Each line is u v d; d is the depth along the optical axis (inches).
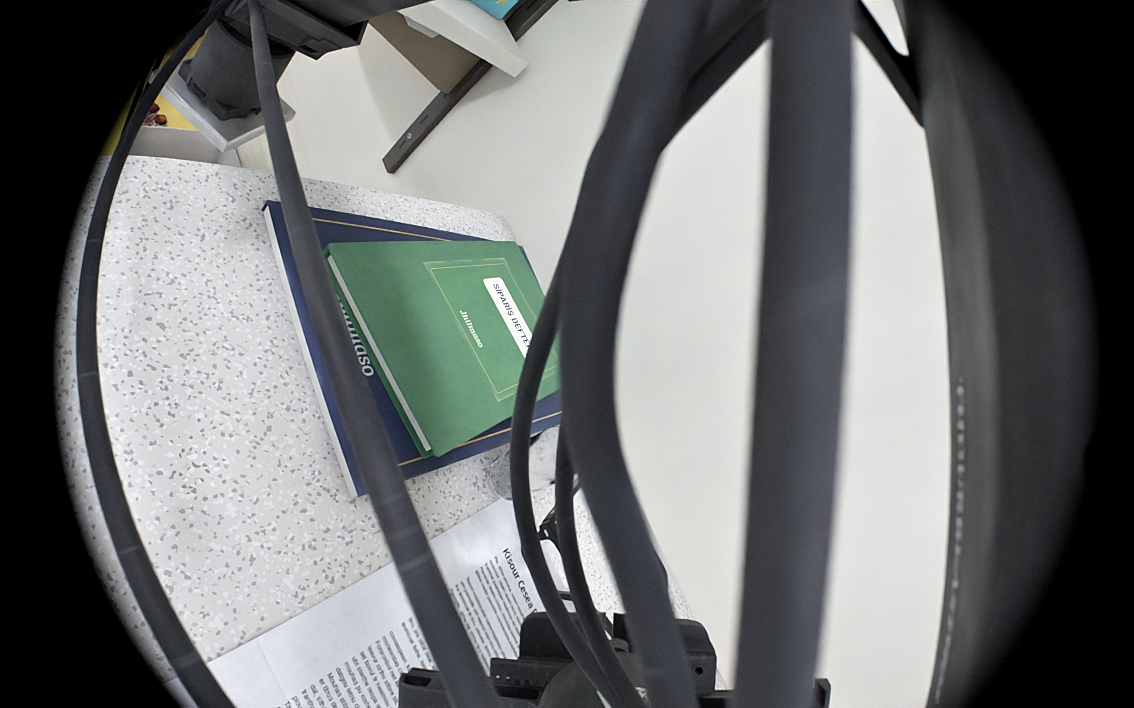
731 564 18.29
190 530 7.57
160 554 6.99
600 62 17.92
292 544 8.93
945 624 2.33
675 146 16.99
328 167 27.94
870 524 15.41
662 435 19.02
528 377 4.68
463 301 14.83
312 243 3.65
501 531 13.35
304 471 9.78
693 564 19.16
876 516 15.27
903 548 14.91
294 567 8.76
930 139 2.55
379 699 8.76
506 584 12.66
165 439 7.83
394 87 24.00
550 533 12.58
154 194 9.24
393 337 12.02
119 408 7.34
